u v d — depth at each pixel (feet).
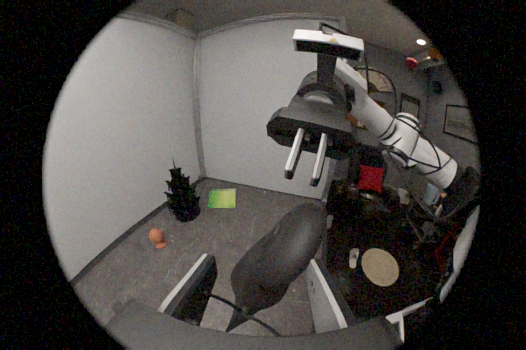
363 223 5.069
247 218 2.188
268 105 2.299
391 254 3.645
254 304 0.275
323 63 0.486
